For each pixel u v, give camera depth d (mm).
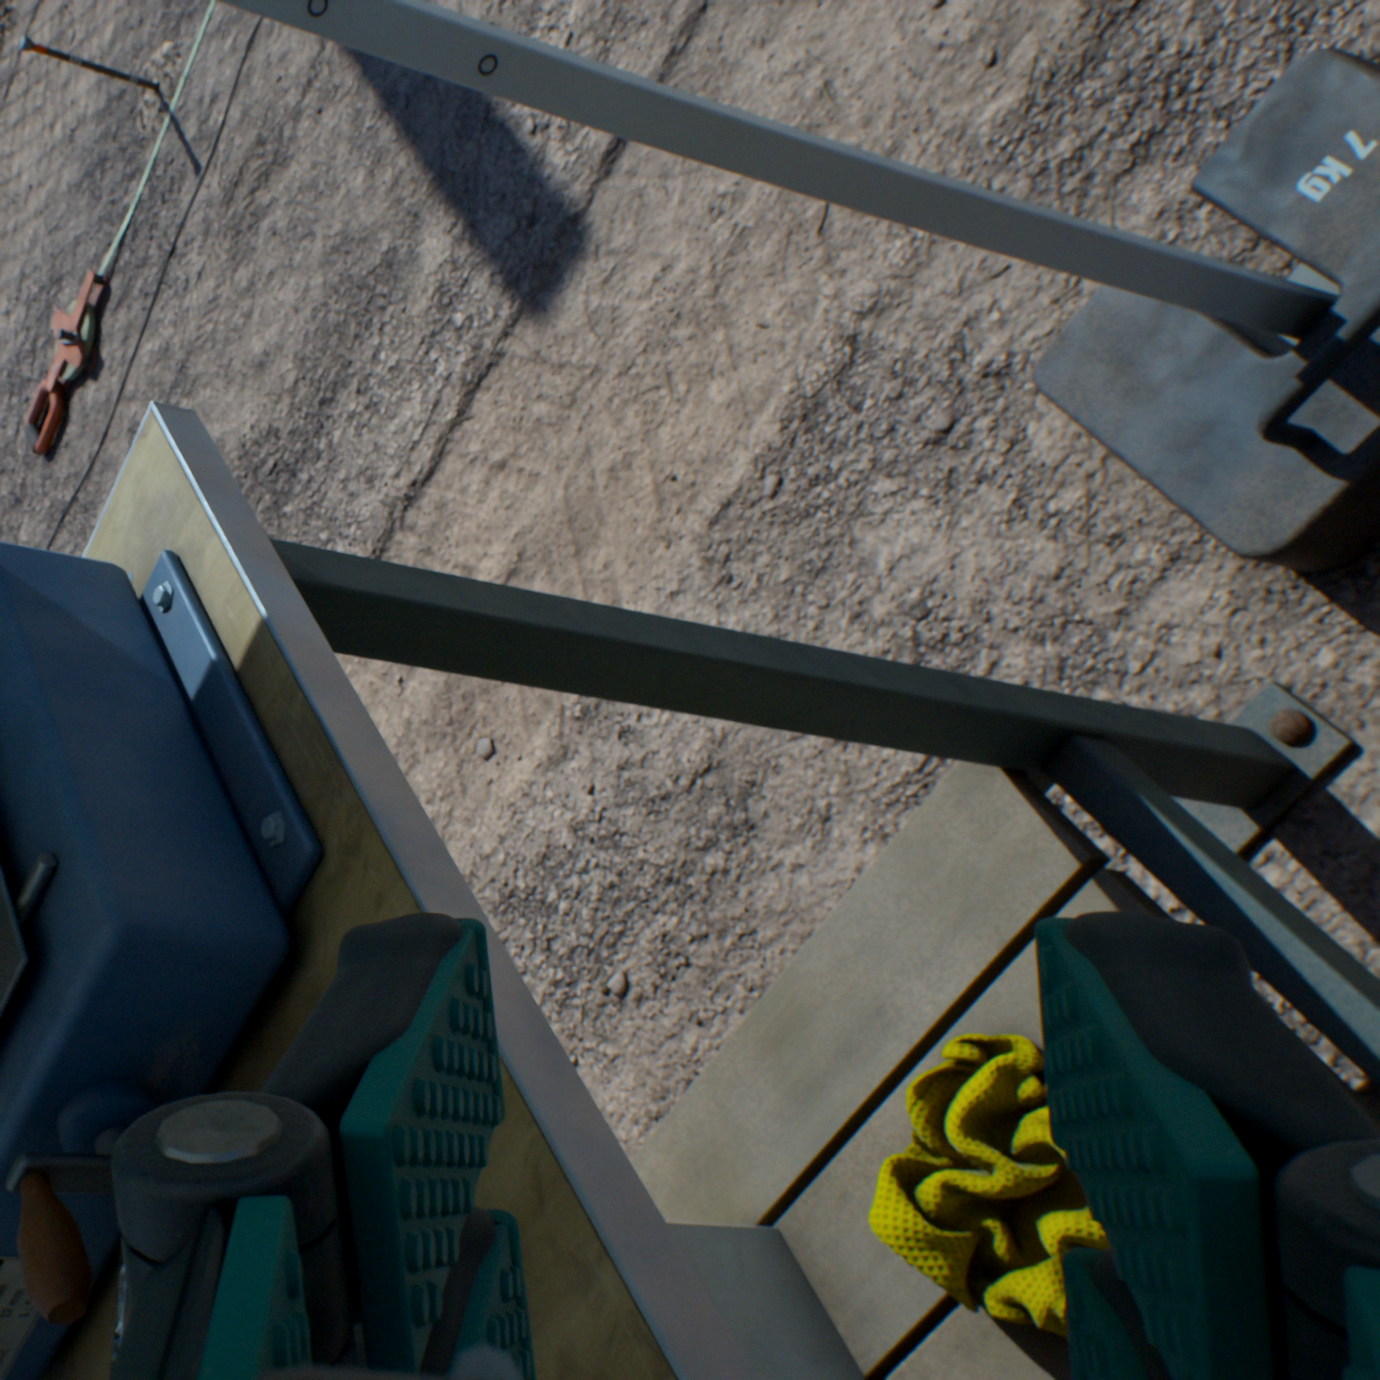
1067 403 1312
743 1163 1269
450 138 2185
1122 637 1317
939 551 1461
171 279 2842
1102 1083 136
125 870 671
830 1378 1152
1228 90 1324
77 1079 691
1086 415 1298
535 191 2014
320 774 700
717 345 1718
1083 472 1364
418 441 2142
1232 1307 118
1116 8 1412
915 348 1516
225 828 718
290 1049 150
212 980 676
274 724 737
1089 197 1401
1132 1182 134
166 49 2980
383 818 663
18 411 3370
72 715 742
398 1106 136
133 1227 129
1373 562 1186
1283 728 1200
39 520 3195
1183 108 1350
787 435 1622
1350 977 977
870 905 1204
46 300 3323
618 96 960
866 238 1581
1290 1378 115
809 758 1543
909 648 1471
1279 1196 112
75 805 695
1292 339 1248
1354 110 1181
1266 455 1186
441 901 634
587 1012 1737
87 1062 687
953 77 1532
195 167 2824
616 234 1877
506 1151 571
